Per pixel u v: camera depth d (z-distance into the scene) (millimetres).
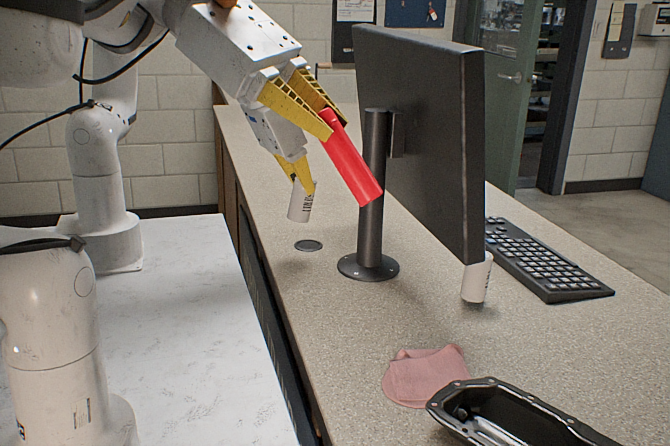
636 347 890
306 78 667
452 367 816
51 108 3349
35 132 3375
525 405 712
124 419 595
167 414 713
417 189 994
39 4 429
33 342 494
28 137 3375
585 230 3827
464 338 898
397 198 1113
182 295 982
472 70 752
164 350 835
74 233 1021
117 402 618
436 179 902
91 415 548
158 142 3570
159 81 3442
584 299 1024
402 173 1054
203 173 3715
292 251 1172
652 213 4157
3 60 434
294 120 627
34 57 436
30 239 494
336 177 1632
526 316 964
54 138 3412
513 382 801
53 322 493
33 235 499
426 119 892
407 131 985
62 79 468
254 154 1827
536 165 5219
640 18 4106
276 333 1200
